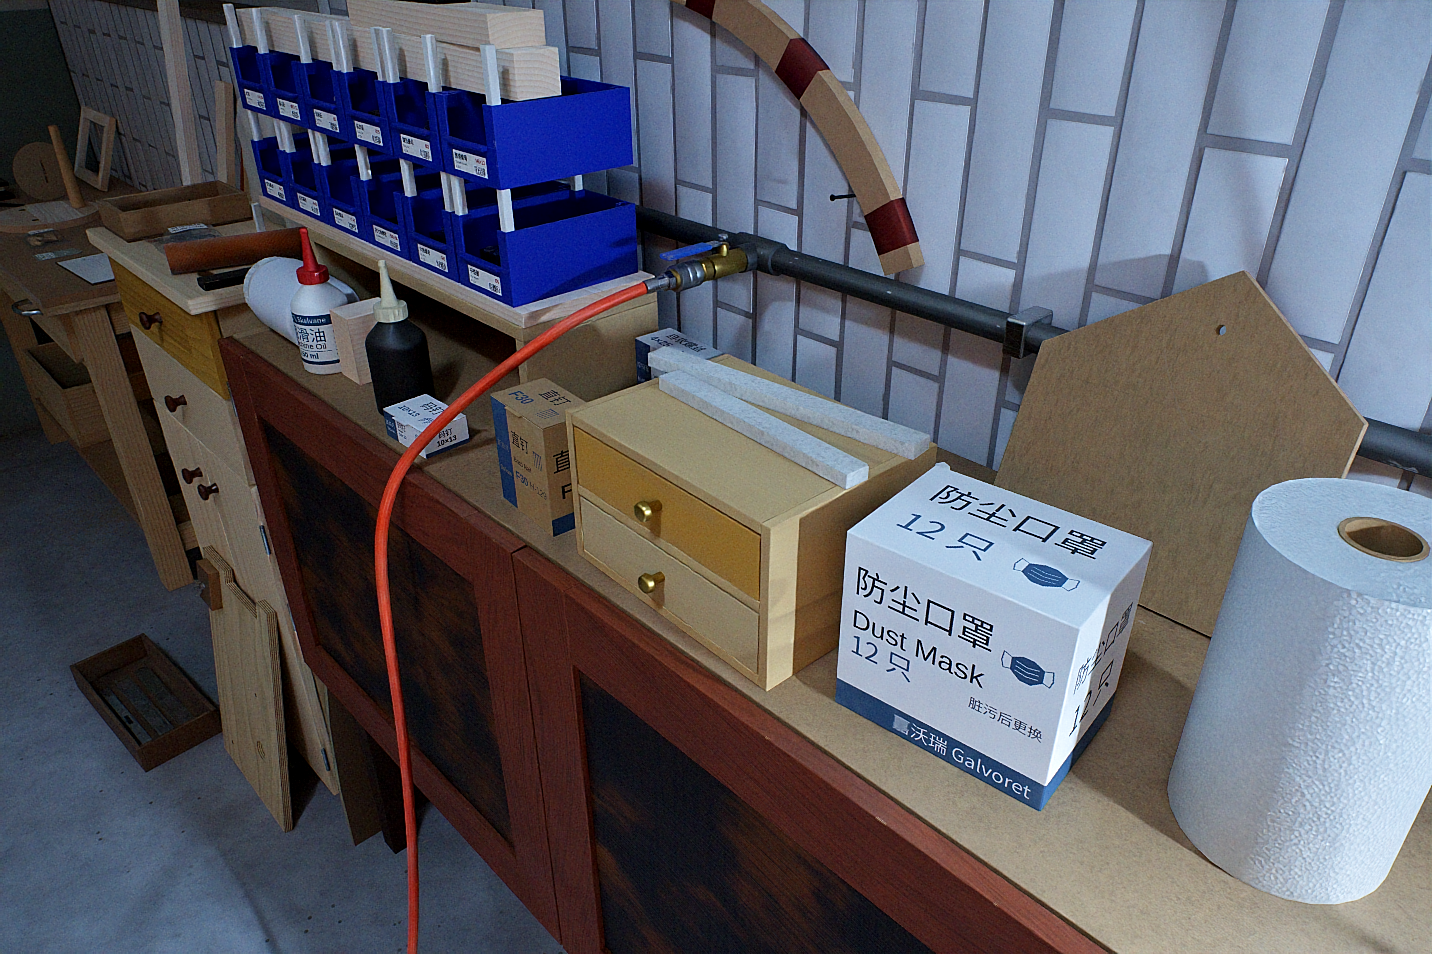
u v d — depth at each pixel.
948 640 0.592
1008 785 0.605
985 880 0.557
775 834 0.700
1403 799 0.504
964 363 0.950
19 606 2.361
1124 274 0.805
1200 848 0.571
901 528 0.614
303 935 1.604
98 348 2.114
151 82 2.400
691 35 1.060
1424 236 0.649
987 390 0.942
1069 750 0.605
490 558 0.875
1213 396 0.730
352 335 1.105
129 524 2.676
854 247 0.999
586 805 0.914
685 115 1.108
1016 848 0.575
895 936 0.636
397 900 1.660
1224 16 0.690
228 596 1.728
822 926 0.697
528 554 0.838
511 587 0.864
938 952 0.597
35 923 1.622
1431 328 0.664
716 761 0.711
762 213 1.074
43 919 1.629
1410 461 0.661
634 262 1.070
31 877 1.699
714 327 1.200
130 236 1.514
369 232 1.162
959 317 0.883
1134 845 0.576
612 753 0.848
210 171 2.314
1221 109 0.710
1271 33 0.672
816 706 0.677
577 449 0.778
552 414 0.831
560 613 0.811
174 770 1.911
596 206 1.089
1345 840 0.516
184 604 2.368
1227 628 0.531
